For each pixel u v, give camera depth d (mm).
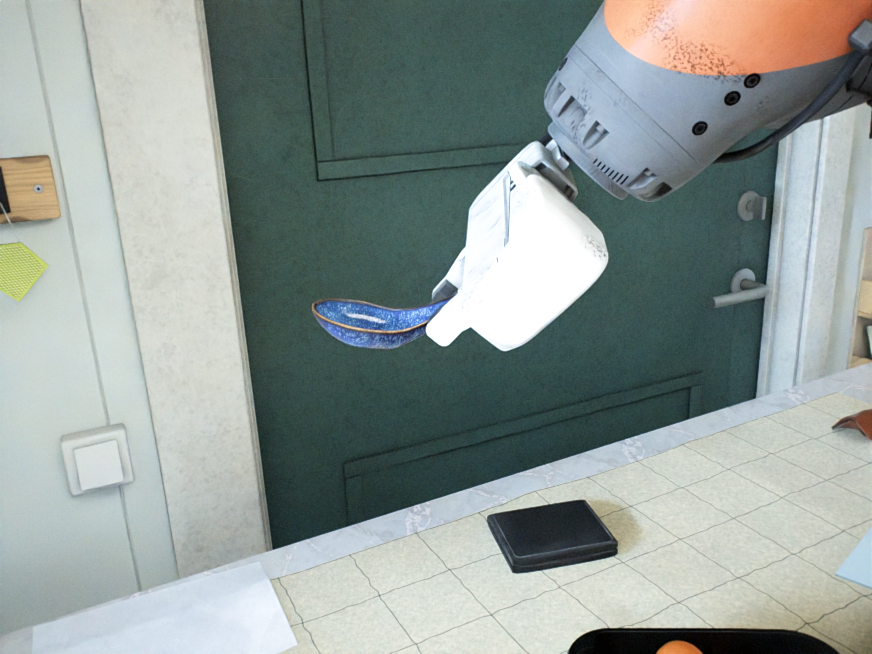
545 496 892
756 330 1354
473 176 1037
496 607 719
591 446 1257
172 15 763
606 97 411
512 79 1025
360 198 977
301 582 766
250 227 927
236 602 739
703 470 939
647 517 849
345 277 996
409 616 712
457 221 1045
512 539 789
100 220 794
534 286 401
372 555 804
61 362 813
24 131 744
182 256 826
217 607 734
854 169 1260
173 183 803
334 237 975
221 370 877
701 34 383
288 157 925
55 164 763
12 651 696
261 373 981
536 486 928
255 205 922
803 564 759
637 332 1236
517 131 1049
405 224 1013
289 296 970
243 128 894
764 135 1243
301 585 761
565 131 433
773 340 1350
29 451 822
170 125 788
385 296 1027
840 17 374
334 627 702
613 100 410
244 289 943
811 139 1215
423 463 1123
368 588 753
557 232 397
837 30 379
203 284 844
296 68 902
